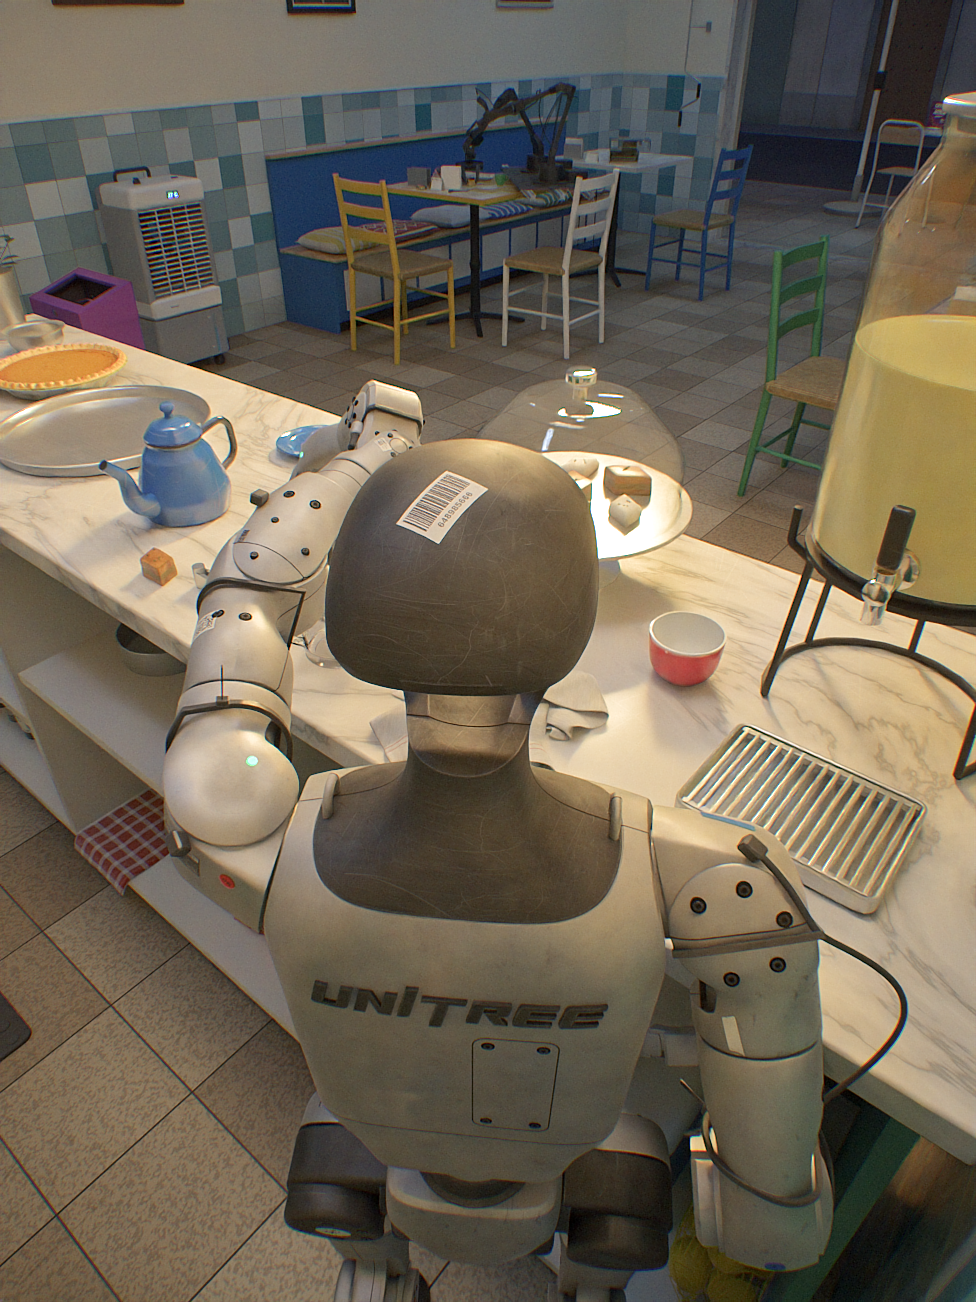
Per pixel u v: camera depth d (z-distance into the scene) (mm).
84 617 1599
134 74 3967
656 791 745
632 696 849
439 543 304
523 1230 624
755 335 4880
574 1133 508
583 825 429
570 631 316
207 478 1119
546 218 5924
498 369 4412
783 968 414
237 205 4630
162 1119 1410
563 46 6098
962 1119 518
